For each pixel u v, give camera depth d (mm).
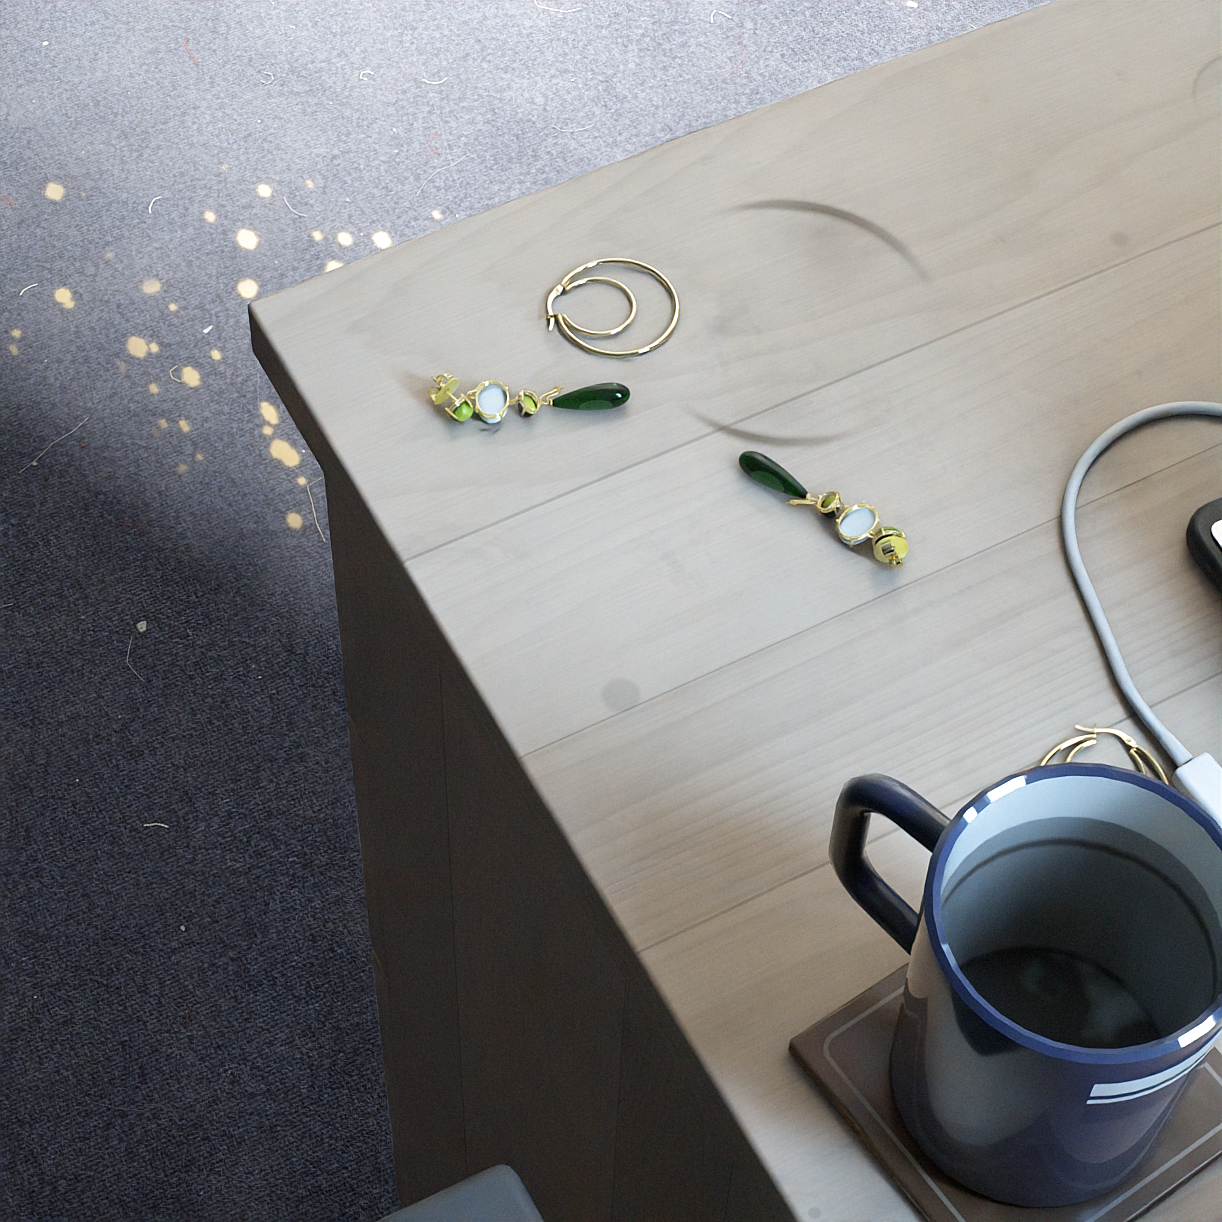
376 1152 1529
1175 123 957
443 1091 1197
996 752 813
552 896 878
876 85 962
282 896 1616
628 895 784
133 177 1925
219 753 1668
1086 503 864
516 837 891
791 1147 742
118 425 1804
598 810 799
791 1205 734
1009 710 821
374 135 1952
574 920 865
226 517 1765
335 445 869
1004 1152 701
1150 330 904
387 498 858
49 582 1734
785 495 863
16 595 1728
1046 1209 729
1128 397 888
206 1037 1564
